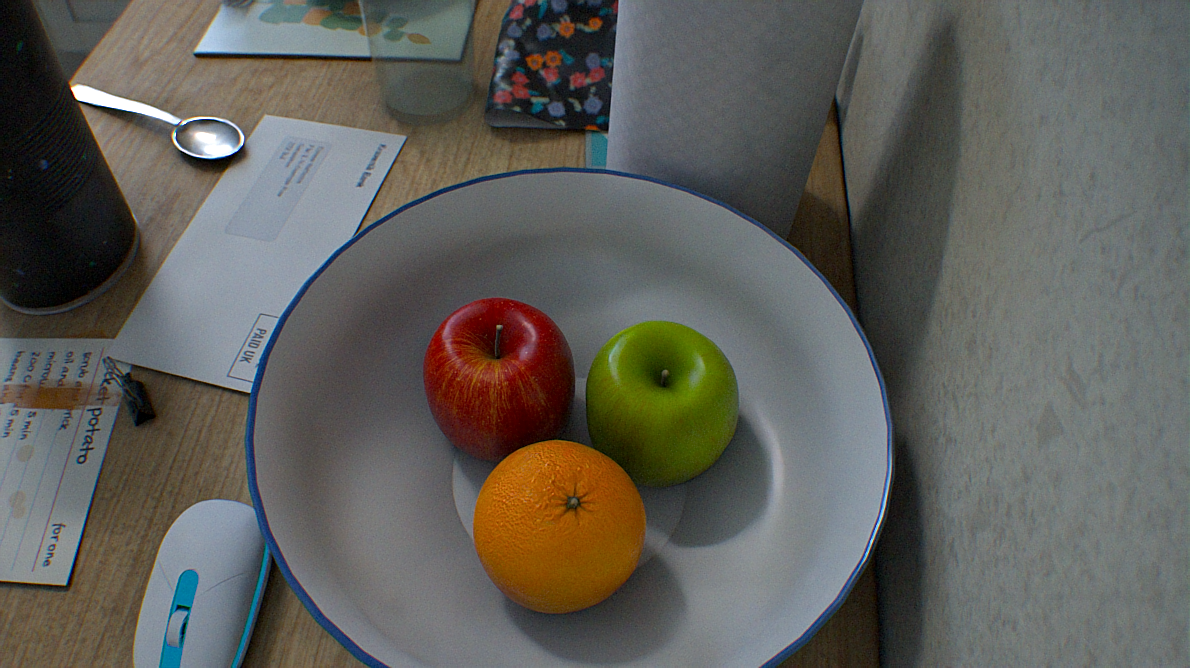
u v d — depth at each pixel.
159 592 0.362
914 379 0.412
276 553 0.319
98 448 0.433
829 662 0.388
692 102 0.421
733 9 0.372
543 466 0.357
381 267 0.433
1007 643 0.276
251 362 0.468
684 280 0.470
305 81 0.621
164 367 0.464
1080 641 0.231
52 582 0.385
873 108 0.537
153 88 0.614
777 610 0.358
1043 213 0.291
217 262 0.510
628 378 0.393
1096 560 0.230
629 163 0.486
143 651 0.352
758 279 0.444
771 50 0.388
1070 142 0.273
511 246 0.469
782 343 0.441
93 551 0.400
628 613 0.383
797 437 0.423
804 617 0.327
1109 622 0.218
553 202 0.460
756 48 0.387
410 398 0.440
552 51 0.603
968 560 0.320
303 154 0.570
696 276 0.466
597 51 0.597
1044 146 0.293
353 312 0.425
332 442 0.407
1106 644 0.217
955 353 0.362
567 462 0.359
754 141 0.436
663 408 0.384
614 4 0.599
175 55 0.639
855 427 0.389
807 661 0.388
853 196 0.570
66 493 0.416
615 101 0.475
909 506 0.396
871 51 0.553
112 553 0.400
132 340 0.473
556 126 0.598
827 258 0.538
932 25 0.430
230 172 0.558
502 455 0.414
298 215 0.536
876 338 0.484
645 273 0.476
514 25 0.610
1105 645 0.218
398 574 0.381
